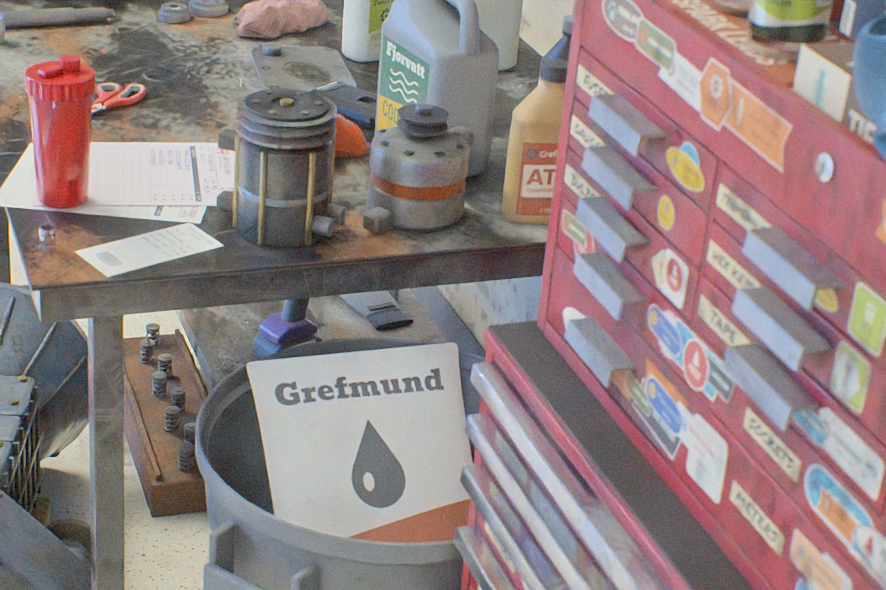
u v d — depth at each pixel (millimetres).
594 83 1626
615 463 1585
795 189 1309
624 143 1517
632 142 1504
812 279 1257
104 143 2446
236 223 2221
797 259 1286
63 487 3208
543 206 2298
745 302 1343
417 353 2344
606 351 1617
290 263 2152
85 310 2098
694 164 1455
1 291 3073
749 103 1362
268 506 2395
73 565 2723
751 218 1373
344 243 2215
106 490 2261
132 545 3062
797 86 1340
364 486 2236
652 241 1543
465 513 2268
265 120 2111
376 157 2236
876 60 1212
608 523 1544
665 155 1505
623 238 1547
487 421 1809
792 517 1355
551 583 1669
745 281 1390
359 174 2421
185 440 3216
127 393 3368
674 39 1471
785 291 1336
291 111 2132
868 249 1224
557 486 1604
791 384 1328
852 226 1241
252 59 2796
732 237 1409
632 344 1600
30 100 2178
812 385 1311
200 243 2183
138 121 2537
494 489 1809
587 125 1651
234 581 2018
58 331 3087
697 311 1478
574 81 1672
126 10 2990
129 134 2489
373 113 2563
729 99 1391
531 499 1683
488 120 2403
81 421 3180
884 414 1223
